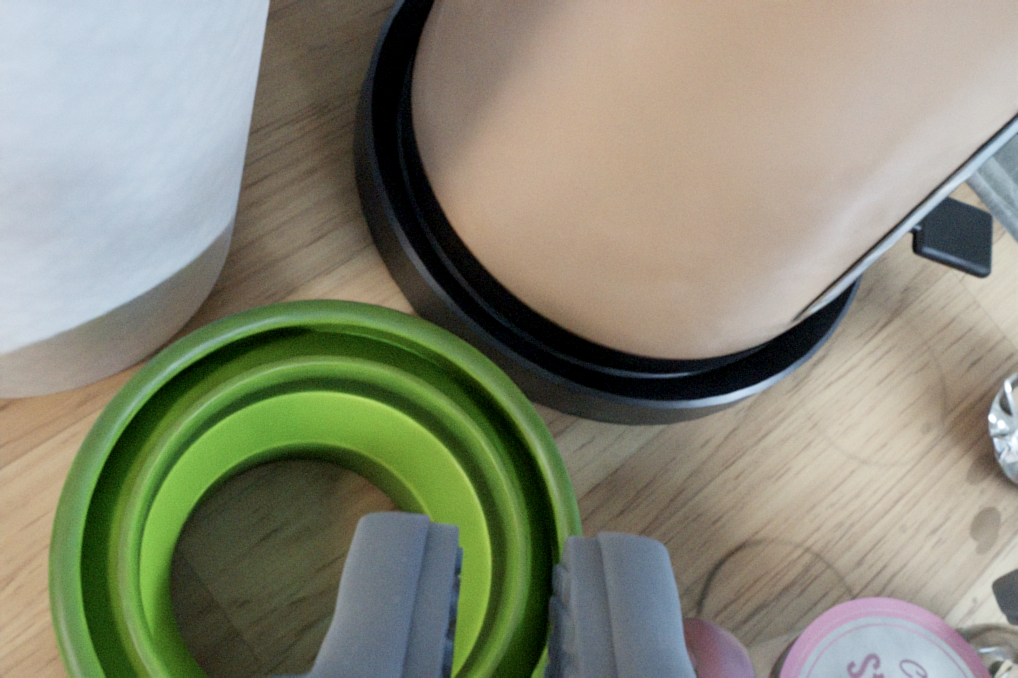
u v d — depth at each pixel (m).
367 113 0.329
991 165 0.426
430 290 0.318
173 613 0.264
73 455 0.292
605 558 0.111
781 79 0.212
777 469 0.356
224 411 0.255
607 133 0.244
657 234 0.263
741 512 0.347
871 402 0.376
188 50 0.181
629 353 0.317
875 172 0.234
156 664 0.223
